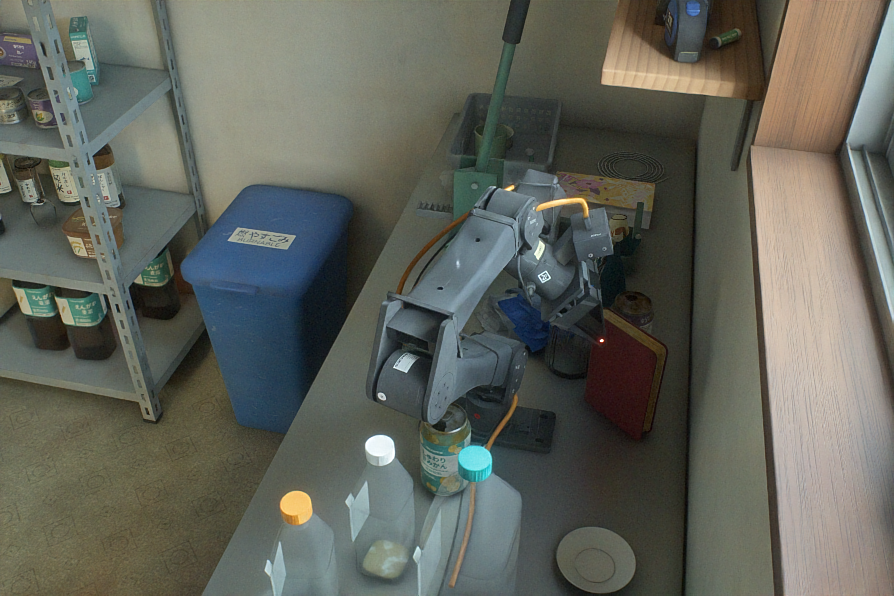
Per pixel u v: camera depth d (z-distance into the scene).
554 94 1.990
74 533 2.061
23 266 2.126
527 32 1.918
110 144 2.373
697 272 1.496
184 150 2.321
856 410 0.654
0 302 2.479
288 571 1.059
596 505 1.143
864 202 0.868
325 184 2.287
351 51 2.043
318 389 1.310
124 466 2.225
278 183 2.321
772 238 0.837
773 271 0.794
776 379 0.680
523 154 1.889
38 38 1.697
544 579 1.054
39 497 2.144
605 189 1.712
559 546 1.069
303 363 2.134
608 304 1.469
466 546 1.085
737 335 0.944
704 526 0.974
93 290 2.094
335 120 2.165
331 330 2.305
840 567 0.545
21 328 2.498
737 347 0.932
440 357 0.902
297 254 2.024
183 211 2.331
